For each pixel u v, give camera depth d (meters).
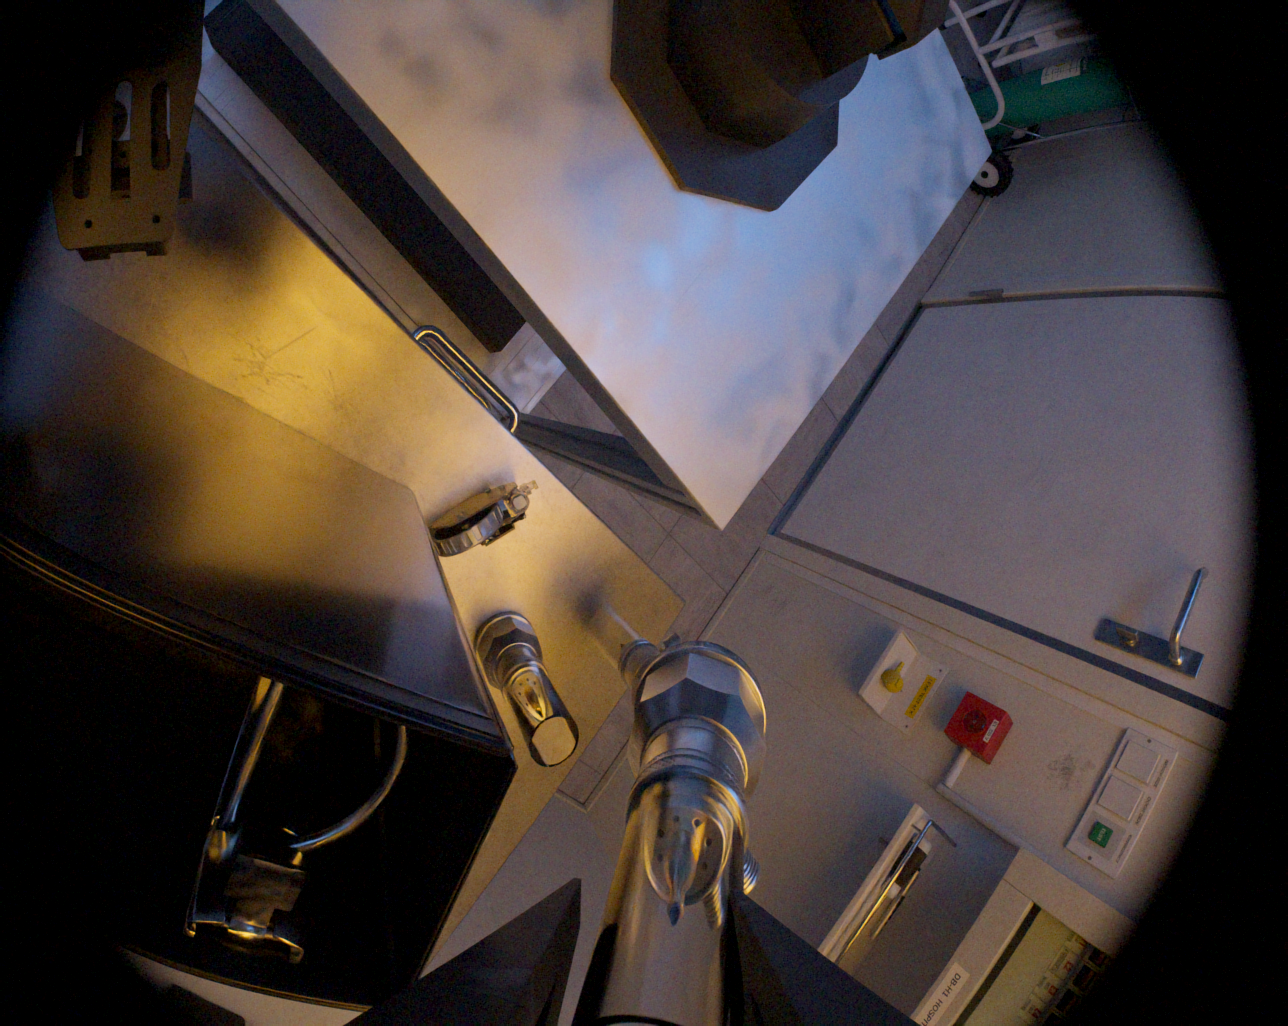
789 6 0.321
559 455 0.841
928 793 0.977
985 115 1.640
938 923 0.839
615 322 0.400
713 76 0.352
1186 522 0.873
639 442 0.453
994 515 1.195
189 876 0.117
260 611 0.109
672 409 0.431
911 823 0.853
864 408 1.723
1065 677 0.901
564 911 0.096
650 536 1.532
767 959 0.083
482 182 0.347
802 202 0.447
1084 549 1.004
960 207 1.817
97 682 0.152
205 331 0.314
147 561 0.099
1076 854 0.745
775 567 1.610
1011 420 1.296
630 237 0.393
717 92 0.360
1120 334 1.181
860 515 1.489
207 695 0.181
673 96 0.378
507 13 0.332
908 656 1.141
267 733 0.132
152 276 0.296
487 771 0.127
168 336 0.306
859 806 1.056
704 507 0.459
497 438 0.399
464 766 0.138
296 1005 0.348
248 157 0.900
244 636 0.098
